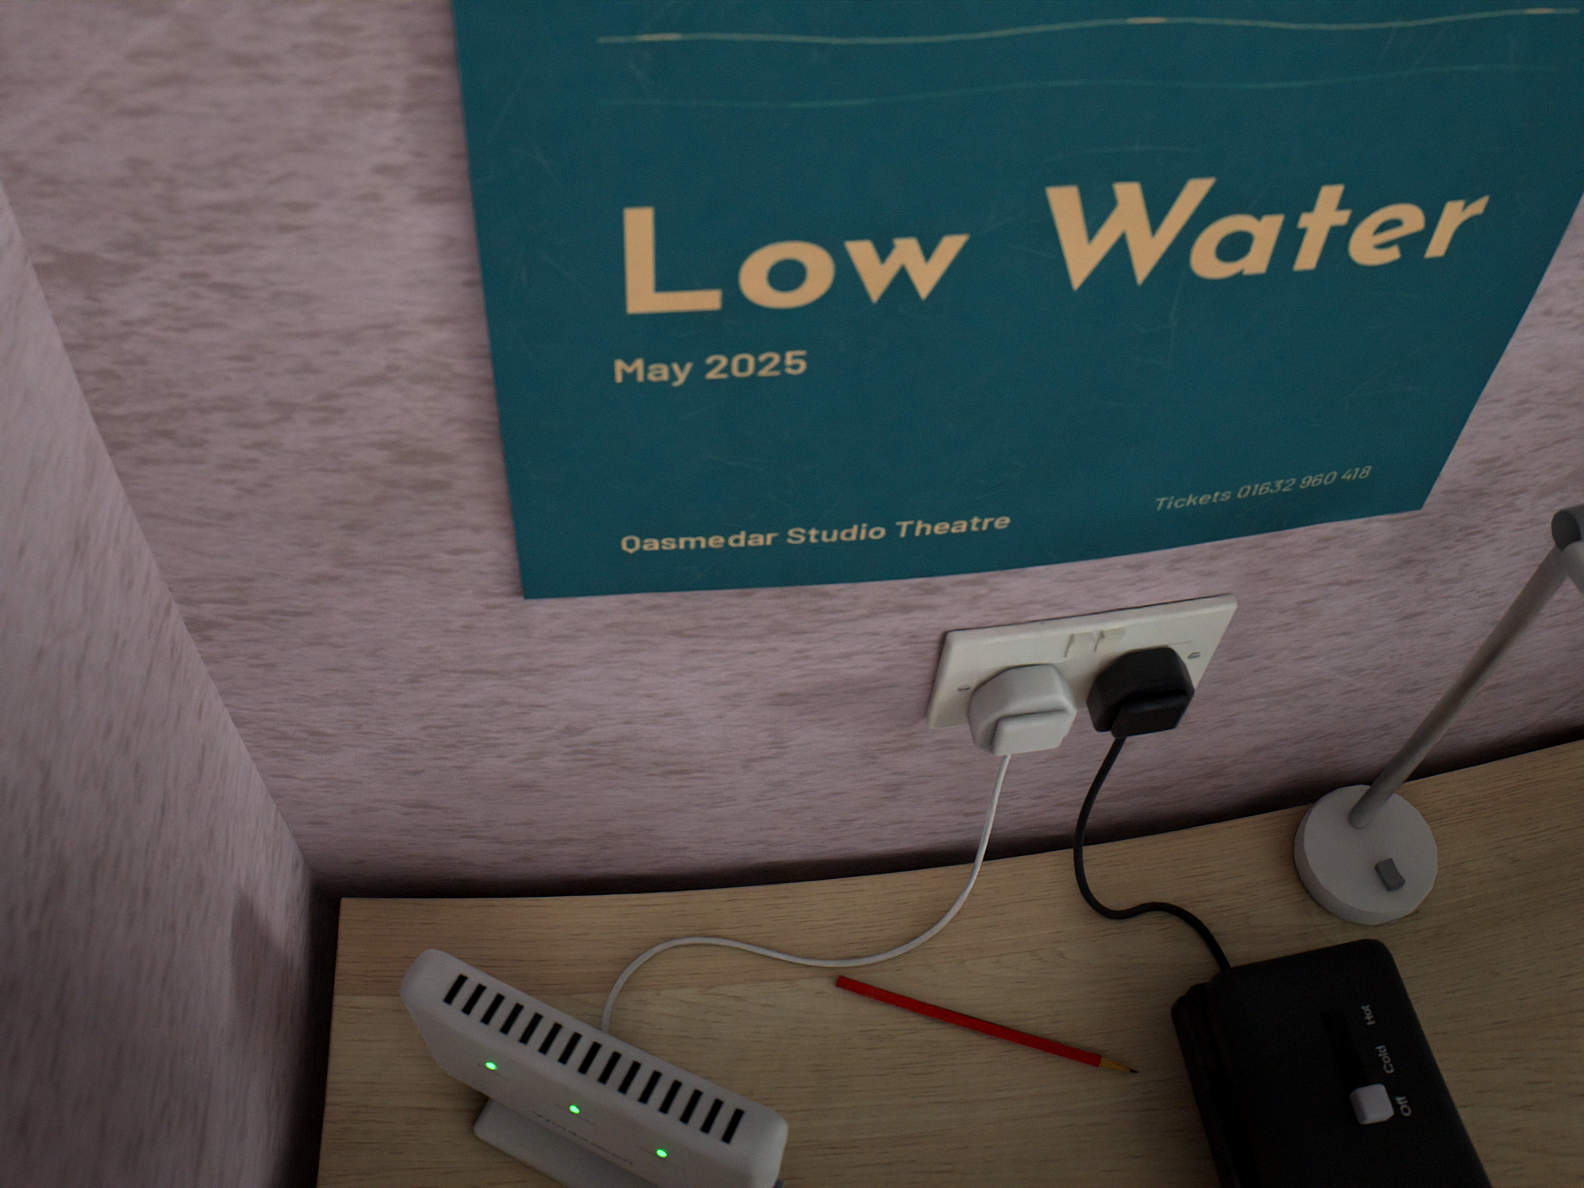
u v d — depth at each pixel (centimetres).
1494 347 52.9
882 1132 59.3
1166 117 44.2
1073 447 53.1
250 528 52.9
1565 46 43.9
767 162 43.7
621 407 49.5
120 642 48.6
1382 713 72.2
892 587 58.1
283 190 43.5
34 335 44.2
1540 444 58.2
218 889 55.2
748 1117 49.1
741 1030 64.3
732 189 44.2
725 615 58.3
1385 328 51.1
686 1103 49.6
